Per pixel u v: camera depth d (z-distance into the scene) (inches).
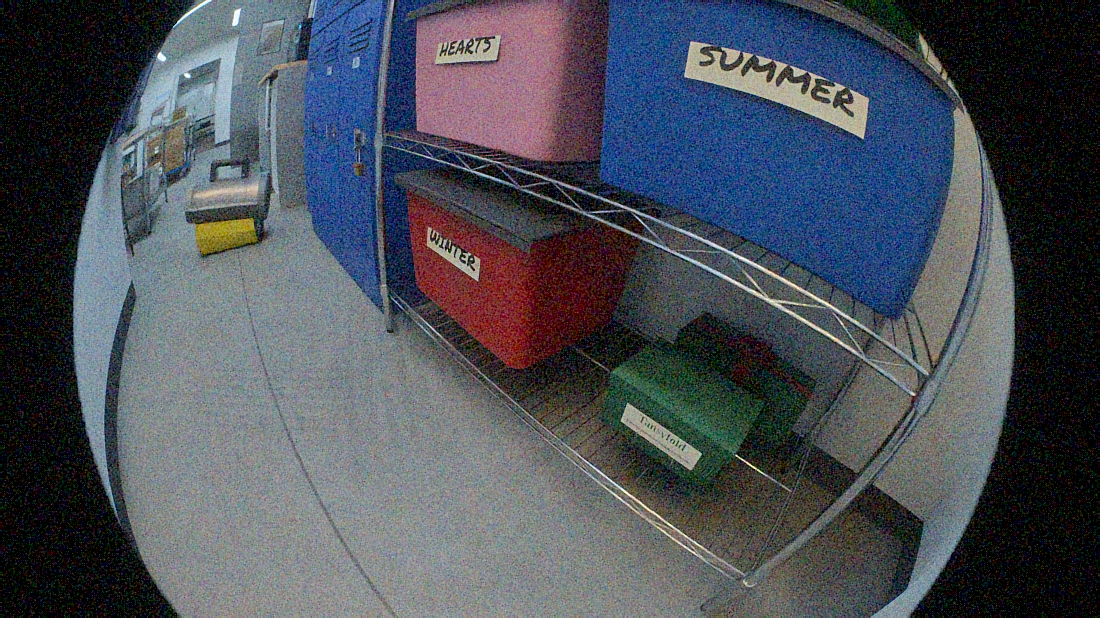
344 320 42.52
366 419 31.18
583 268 28.40
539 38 17.27
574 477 29.45
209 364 31.57
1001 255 8.04
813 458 28.83
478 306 30.24
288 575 17.37
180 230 61.59
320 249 57.47
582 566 22.85
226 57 156.65
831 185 10.89
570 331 32.16
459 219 27.76
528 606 19.90
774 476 30.17
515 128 21.45
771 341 30.01
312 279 49.30
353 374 35.48
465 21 20.47
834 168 10.51
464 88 23.31
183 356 31.14
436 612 18.50
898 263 9.67
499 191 29.34
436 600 19.26
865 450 24.41
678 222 33.27
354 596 17.93
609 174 18.21
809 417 28.67
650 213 30.25
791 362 29.01
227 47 150.54
